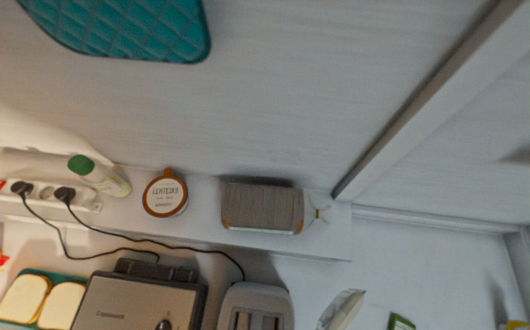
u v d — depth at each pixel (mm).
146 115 427
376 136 396
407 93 304
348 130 390
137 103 398
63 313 610
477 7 207
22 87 399
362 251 719
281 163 533
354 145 429
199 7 211
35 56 329
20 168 665
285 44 263
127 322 540
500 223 704
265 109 369
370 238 736
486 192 533
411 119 310
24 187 577
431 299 667
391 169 492
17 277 661
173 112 408
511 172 443
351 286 677
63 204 582
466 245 732
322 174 558
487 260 715
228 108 379
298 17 234
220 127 432
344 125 380
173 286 576
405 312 652
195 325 549
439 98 272
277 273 688
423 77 279
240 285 522
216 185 654
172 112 408
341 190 579
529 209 588
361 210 713
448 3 207
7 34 300
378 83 295
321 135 413
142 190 644
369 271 695
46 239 717
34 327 613
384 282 683
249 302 490
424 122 312
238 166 578
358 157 465
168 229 600
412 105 313
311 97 332
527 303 653
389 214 711
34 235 721
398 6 214
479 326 641
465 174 472
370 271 695
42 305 627
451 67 248
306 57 275
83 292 571
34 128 533
